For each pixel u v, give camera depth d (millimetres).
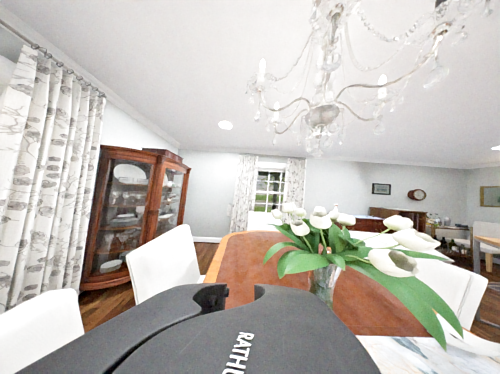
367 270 332
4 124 632
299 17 592
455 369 331
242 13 590
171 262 647
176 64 854
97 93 984
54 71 780
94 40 741
